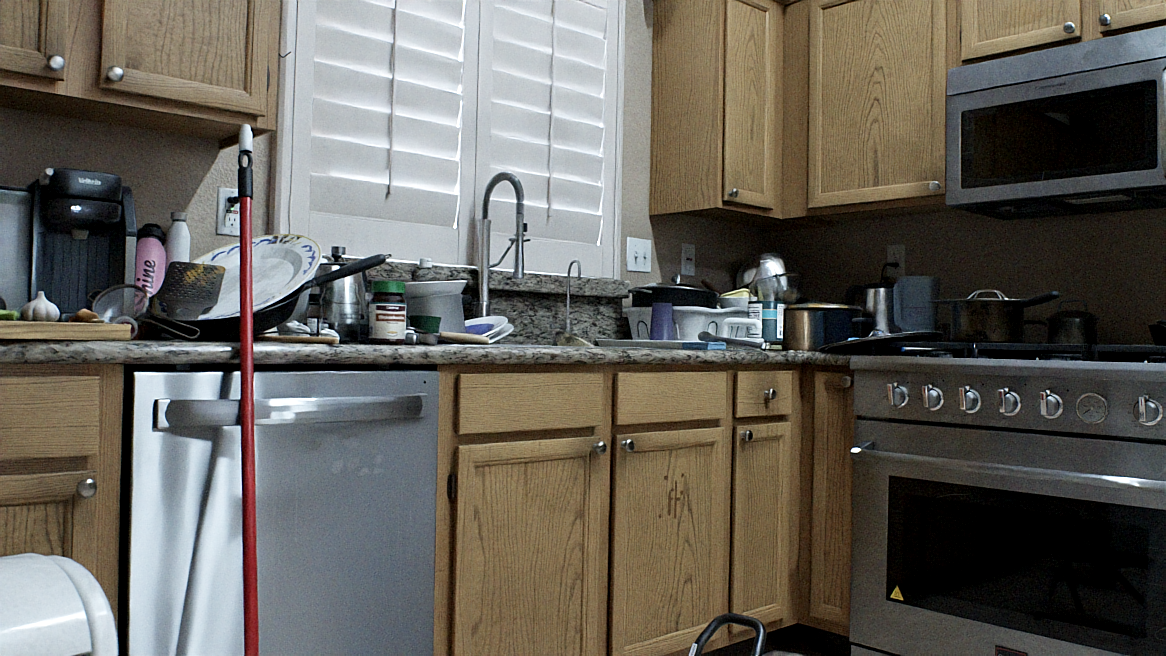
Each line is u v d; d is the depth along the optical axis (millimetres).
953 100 2694
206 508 1586
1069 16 2526
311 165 2375
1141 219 2670
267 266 1968
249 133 1718
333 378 1748
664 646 2359
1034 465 2235
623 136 3158
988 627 2303
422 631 1875
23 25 1675
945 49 2797
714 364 2502
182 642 1556
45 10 1693
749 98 3110
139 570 1511
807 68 3186
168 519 1543
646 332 3000
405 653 1848
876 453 2474
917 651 2440
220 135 2174
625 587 2280
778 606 2689
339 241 2413
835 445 2697
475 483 1980
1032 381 2246
